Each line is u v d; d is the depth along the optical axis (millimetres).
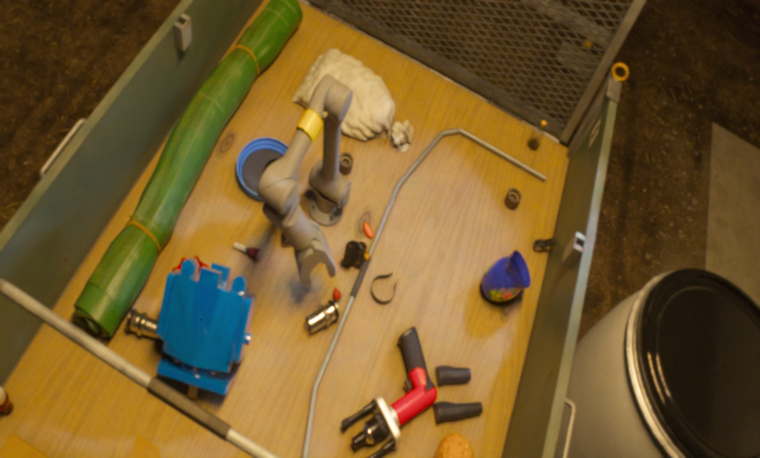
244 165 1788
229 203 1722
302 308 1622
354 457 1471
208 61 1872
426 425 1544
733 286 1396
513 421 1562
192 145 1658
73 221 1438
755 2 3861
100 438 1368
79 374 1423
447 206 1870
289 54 2026
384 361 1601
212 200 1715
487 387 1625
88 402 1398
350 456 1470
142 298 1543
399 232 1792
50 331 1454
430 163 1933
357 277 1682
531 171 1988
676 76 3301
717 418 1238
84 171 1410
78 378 1418
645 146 2985
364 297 1674
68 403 1387
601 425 1367
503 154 1994
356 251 1684
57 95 2424
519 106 2082
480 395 1610
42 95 2412
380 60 2097
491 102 2107
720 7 3736
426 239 1800
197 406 762
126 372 763
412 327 1601
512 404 1616
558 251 1758
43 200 1288
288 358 1552
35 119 2352
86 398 1401
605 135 1709
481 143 2000
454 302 1723
